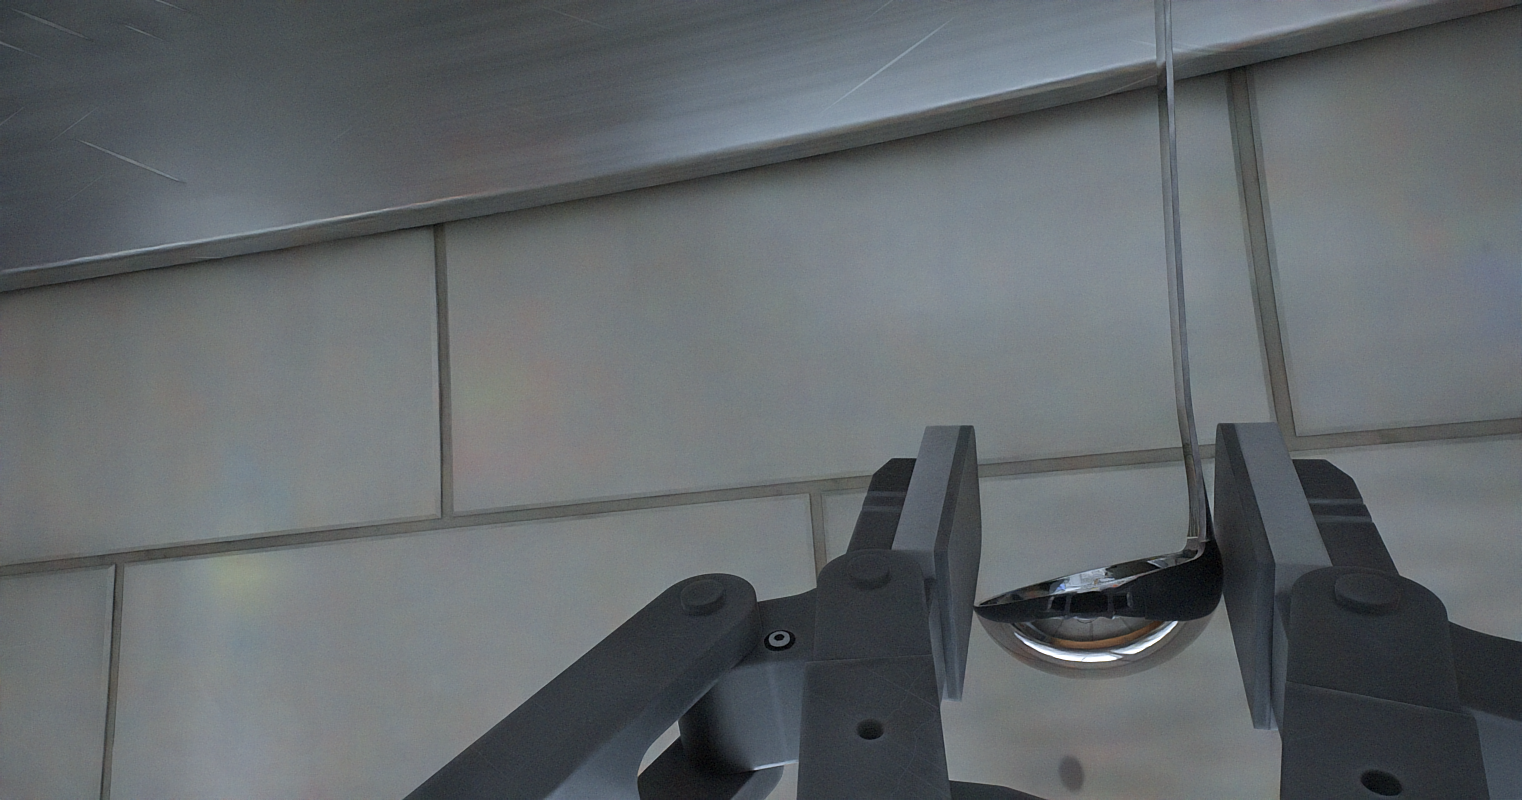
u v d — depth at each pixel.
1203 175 0.232
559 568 0.266
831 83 0.245
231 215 0.291
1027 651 0.139
